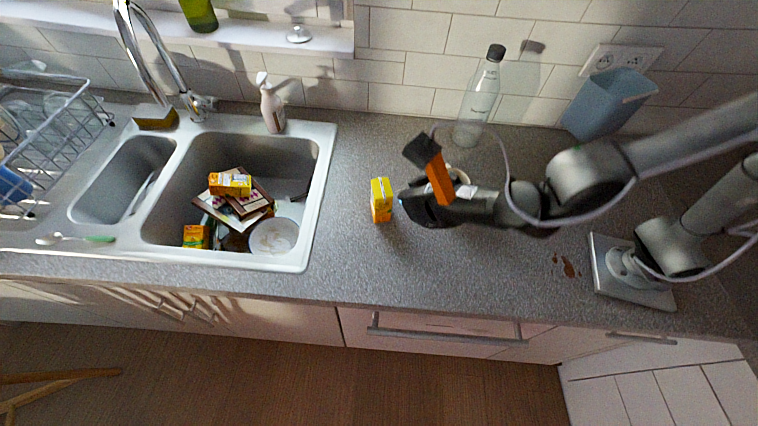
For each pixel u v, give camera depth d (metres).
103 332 1.420
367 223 0.746
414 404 1.316
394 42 0.793
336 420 1.272
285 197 0.998
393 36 0.781
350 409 1.296
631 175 0.338
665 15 0.706
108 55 0.888
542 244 0.735
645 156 0.330
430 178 0.459
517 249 0.725
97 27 0.817
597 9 0.701
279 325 1.045
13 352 1.367
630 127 0.957
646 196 0.834
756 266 0.729
